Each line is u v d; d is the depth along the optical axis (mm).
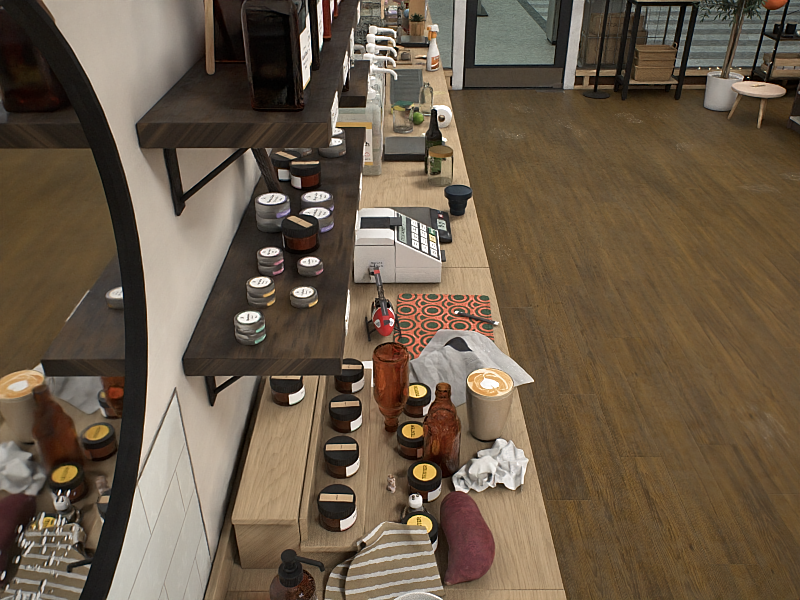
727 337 3225
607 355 3109
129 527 720
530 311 3414
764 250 3946
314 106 786
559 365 3048
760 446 2624
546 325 3311
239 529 1057
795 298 3512
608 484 2465
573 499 2407
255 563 1096
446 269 1913
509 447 1309
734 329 3280
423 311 1729
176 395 873
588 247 3980
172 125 739
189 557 927
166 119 747
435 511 1200
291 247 1135
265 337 934
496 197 4575
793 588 2112
